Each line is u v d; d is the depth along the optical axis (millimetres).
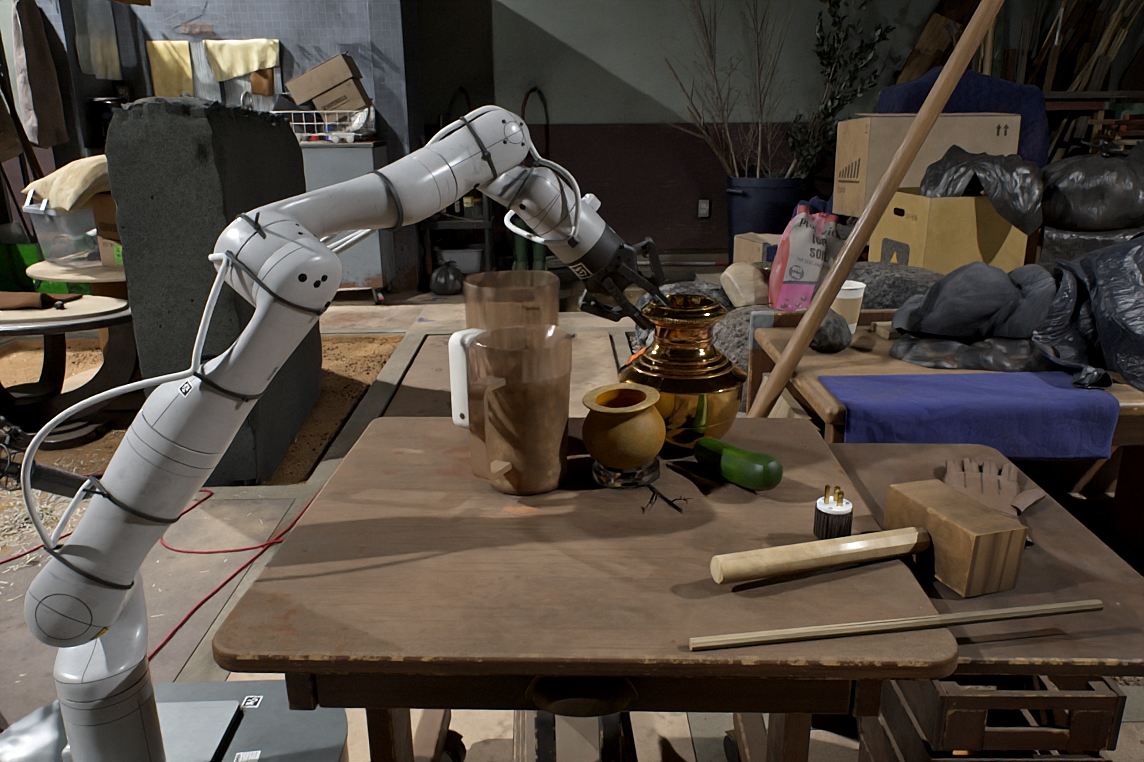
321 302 859
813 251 3864
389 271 5160
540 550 941
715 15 5340
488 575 892
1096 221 3364
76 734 947
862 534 905
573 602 841
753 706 803
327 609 833
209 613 1962
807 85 5920
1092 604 816
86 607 887
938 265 3406
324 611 830
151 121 2322
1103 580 924
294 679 808
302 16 5360
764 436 1260
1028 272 1720
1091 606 815
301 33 5390
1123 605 878
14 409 3024
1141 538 1894
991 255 3431
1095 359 1664
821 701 799
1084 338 1660
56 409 3113
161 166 2354
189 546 2264
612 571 898
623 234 6179
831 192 6127
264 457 2715
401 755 1151
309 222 895
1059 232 3427
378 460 1185
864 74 5908
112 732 951
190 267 2440
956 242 3390
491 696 808
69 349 4300
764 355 2055
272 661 767
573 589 864
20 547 2265
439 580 883
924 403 1486
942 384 1588
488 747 1545
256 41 5357
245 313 2554
